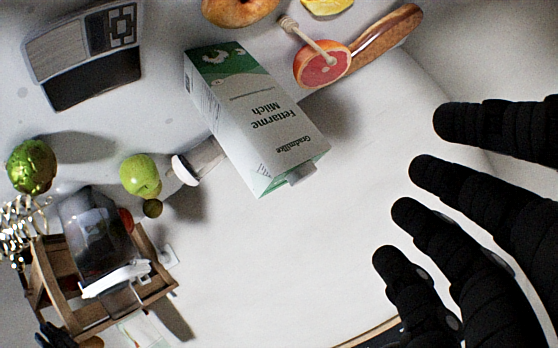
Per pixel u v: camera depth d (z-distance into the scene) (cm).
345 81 60.2
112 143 24.7
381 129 58.0
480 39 26.5
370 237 57.2
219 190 65.2
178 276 66.8
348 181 59.0
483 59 30.2
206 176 66.1
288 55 31.7
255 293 61.9
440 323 5.4
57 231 28.3
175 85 24.0
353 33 33.3
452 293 6.0
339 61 31.2
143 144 30.3
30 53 5.1
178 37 17.4
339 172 59.5
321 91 61.3
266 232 62.2
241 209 63.7
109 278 22.6
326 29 29.0
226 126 19.8
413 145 56.1
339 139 59.9
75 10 6.3
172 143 35.9
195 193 66.5
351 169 59.0
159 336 48.5
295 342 59.0
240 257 63.2
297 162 18.3
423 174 8.8
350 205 58.6
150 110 25.0
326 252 59.1
